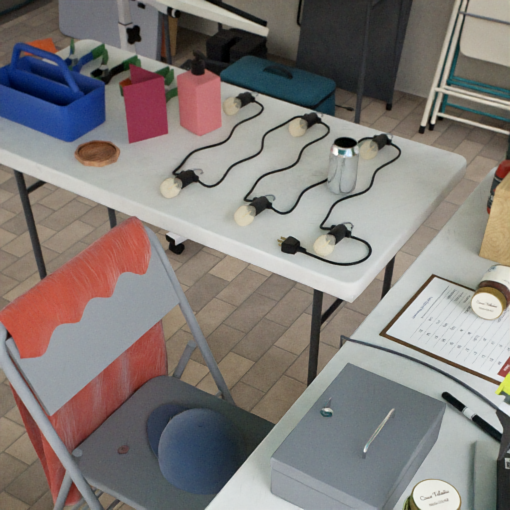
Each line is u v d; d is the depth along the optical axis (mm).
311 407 1281
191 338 2641
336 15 3736
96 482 1642
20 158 1954
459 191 3289
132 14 3937
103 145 1985
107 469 1665
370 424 1258
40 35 4197
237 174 1927
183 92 1999
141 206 1829
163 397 1811
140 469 1666
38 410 1470
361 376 1333
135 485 1637
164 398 1809
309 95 3418
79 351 1532
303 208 1834
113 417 1766
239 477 1291
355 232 1773
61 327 1498
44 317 1455
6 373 1425
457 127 3651
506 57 3352
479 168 3413
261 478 1291
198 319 2708
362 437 1239
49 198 3186
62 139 2001
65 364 1509
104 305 1572
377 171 1944
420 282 1654
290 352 2605
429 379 1458
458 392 1436
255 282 2855
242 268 2909
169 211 1812
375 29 3675
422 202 1859
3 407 2408
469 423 1385
